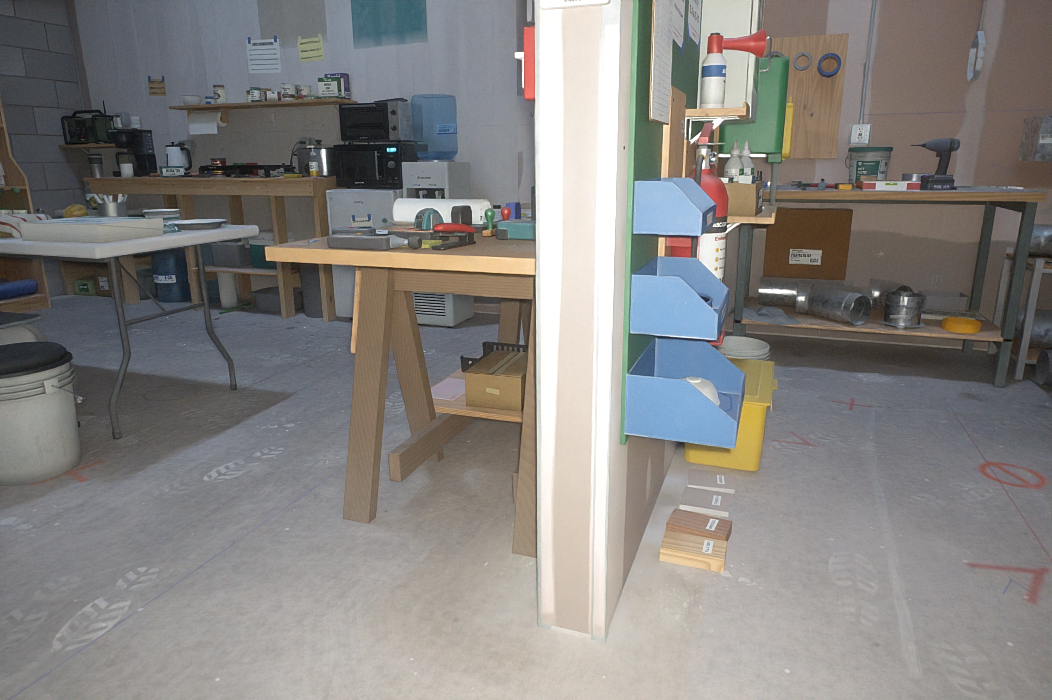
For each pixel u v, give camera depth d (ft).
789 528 6.160
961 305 11.170
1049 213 10.949
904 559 5.670
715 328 4.250
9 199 15.504
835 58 11.330
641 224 4.255
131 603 5.182
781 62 7.843
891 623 4.891
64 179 17.321
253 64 15.502
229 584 5.406
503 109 13.704
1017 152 10.905
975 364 11.004
